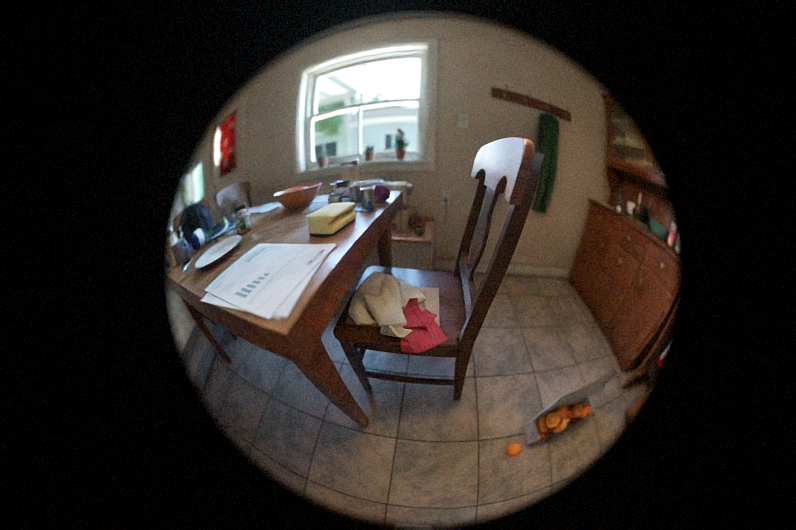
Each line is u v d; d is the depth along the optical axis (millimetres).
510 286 1530
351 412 492
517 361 933
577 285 1406
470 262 607
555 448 451
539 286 1528
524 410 678
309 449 472
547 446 477
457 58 779
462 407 736
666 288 399
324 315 284
